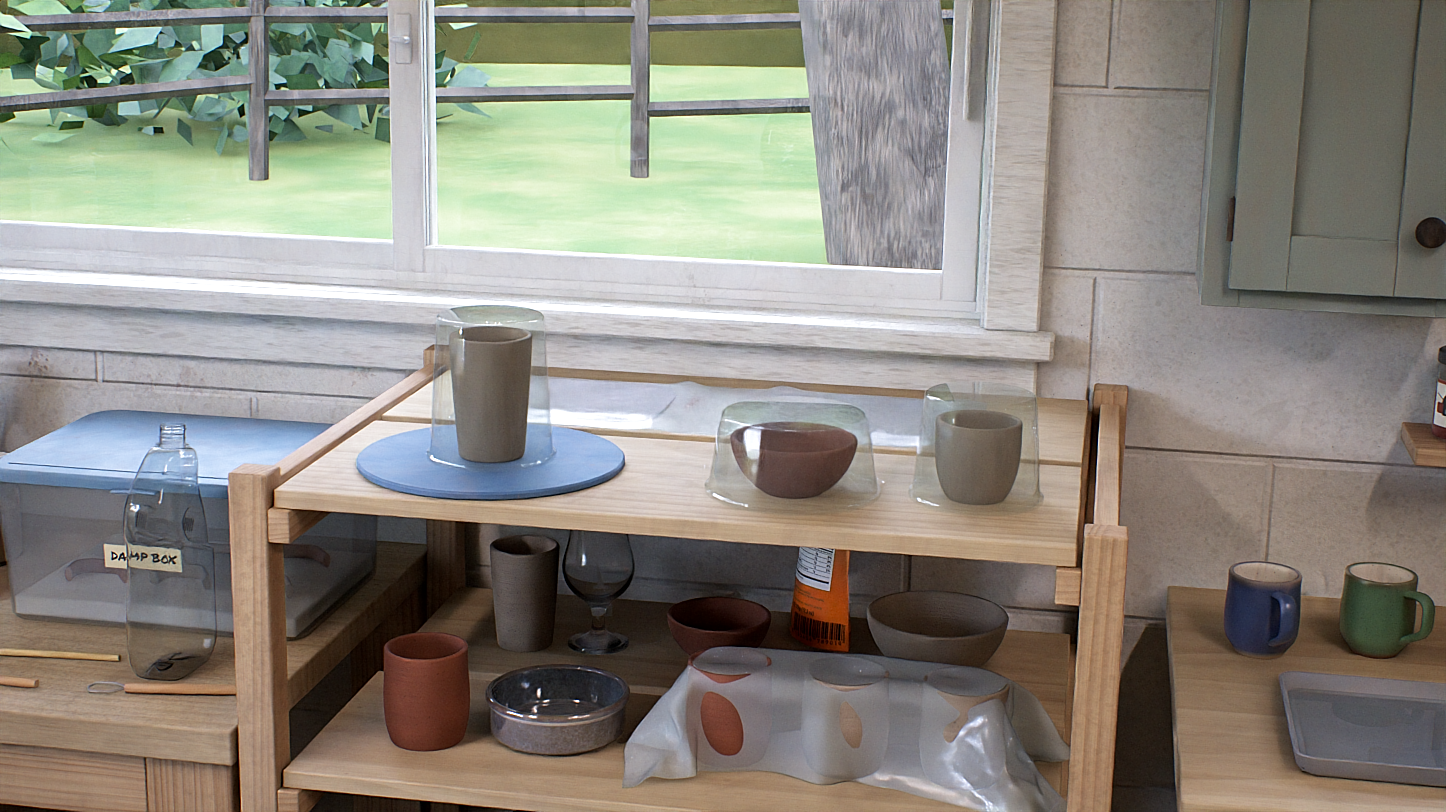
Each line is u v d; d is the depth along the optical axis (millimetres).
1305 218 2070
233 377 2530
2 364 2585
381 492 1898
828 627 2302
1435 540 2304
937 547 1796
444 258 2497
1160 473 2344
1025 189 2280
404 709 2002
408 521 2532
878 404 2237
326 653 2190
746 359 2389
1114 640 1777
